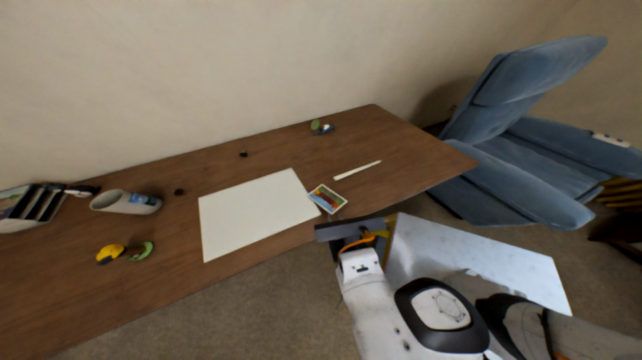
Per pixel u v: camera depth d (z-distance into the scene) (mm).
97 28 358
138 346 793
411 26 649
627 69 903
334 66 671
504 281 373
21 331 358
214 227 497
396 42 687
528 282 369
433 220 1139
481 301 286
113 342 807
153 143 654
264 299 892
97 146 578
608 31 893
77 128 507
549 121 916
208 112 630
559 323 202
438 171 601
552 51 537
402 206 1219
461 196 910
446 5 630
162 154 717
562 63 558
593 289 856
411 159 648
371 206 520
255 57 529
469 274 377
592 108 1059
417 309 193
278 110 757
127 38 388
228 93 597
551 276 375
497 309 258
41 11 315
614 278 882
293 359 741
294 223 494
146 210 515
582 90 1056
